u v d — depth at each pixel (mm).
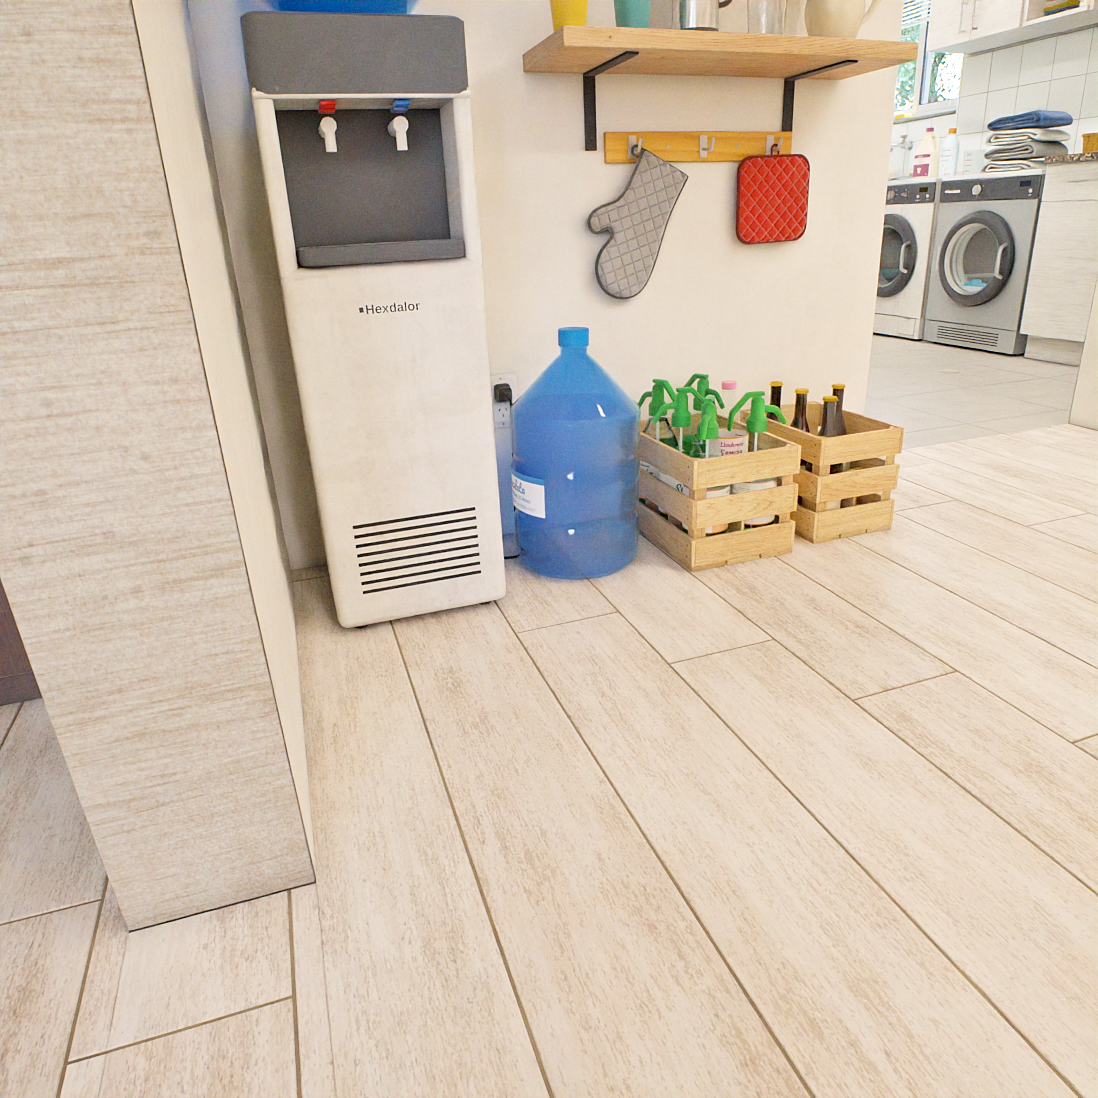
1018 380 3248
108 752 742
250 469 994
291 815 835
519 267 1643
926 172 4420
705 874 864
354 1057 684
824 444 1631
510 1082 658
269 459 1605
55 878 893
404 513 1365
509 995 736
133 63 563
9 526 645
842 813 942
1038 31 3766
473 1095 649
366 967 771
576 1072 664
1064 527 1744
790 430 1722
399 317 1245
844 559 1635
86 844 944
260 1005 737
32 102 551
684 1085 649
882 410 2843
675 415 1658
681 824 939
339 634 1425
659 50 1365
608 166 1630
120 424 646
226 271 1193
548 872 877
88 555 674
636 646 1339
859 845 892
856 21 1520
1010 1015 690
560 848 911
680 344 1831
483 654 1336
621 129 1612
